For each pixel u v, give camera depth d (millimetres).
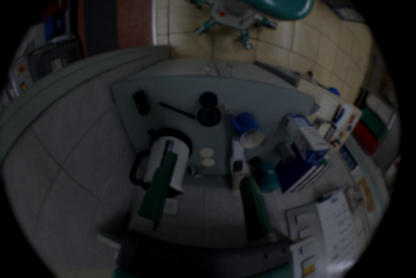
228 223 468
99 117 323
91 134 288
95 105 294
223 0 456
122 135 474
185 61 721
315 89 419
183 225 461
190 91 354
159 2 600
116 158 429
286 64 927
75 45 627
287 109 364
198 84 338
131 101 379
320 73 865
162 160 367
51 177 125
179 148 423
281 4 161
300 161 439
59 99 151
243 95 351
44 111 110
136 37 834
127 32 780
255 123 336
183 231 438
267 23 545
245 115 373
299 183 472
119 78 397
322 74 863
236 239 402
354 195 328
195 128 449
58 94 139
